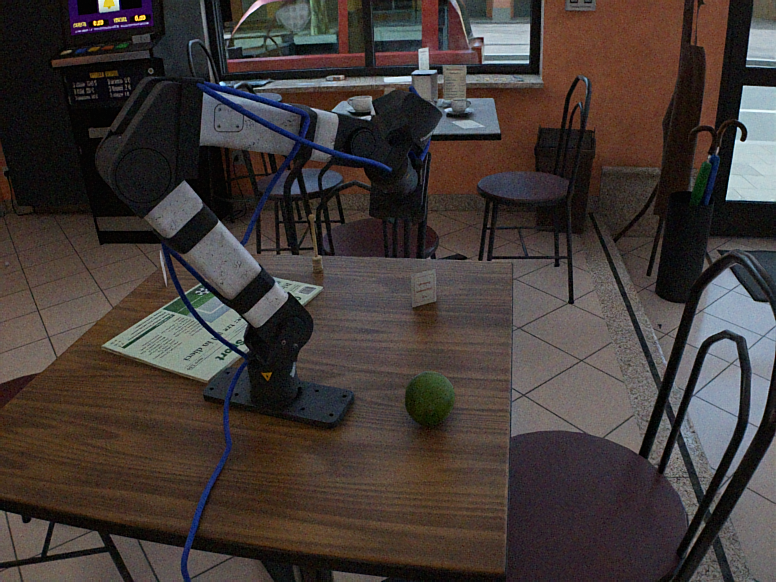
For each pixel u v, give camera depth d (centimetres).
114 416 78.9
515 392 200.9
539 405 194.2
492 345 91.0
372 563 57.8
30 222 380.1
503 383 82.4
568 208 236.8
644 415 186.3
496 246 308.5
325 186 258.0
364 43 338.1
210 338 95.2
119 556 124.8
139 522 62.4
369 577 139.2
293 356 75.4
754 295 278.3
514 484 102.8
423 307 102.3
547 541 91.4
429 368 86.4
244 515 63.2
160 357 90.6
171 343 94.1
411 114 75.6
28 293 284.3
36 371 222.4
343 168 355.4
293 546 59.4
